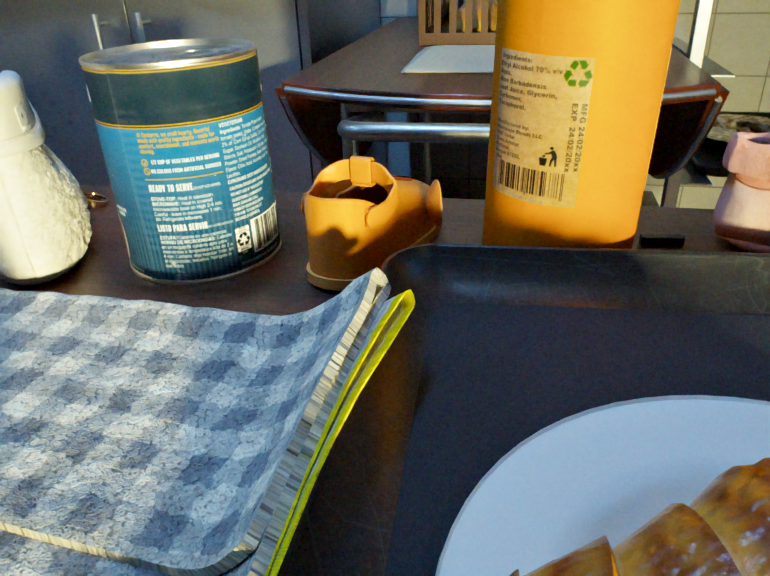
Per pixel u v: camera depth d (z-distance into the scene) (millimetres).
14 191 305
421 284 301
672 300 286
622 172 287
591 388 235
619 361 249
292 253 363
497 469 177
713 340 260
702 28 1052
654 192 1770
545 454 182
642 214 395
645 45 259
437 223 346
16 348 266
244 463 197
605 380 239
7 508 188
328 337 230
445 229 385
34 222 316
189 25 1193
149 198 311
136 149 299
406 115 1811
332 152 1086
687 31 1561
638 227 377
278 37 1169
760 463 135
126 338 269
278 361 247
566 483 173
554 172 286
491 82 788
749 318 273
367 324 224
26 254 319
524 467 178
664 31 262
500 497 169
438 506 188
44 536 180
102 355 259
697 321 273
